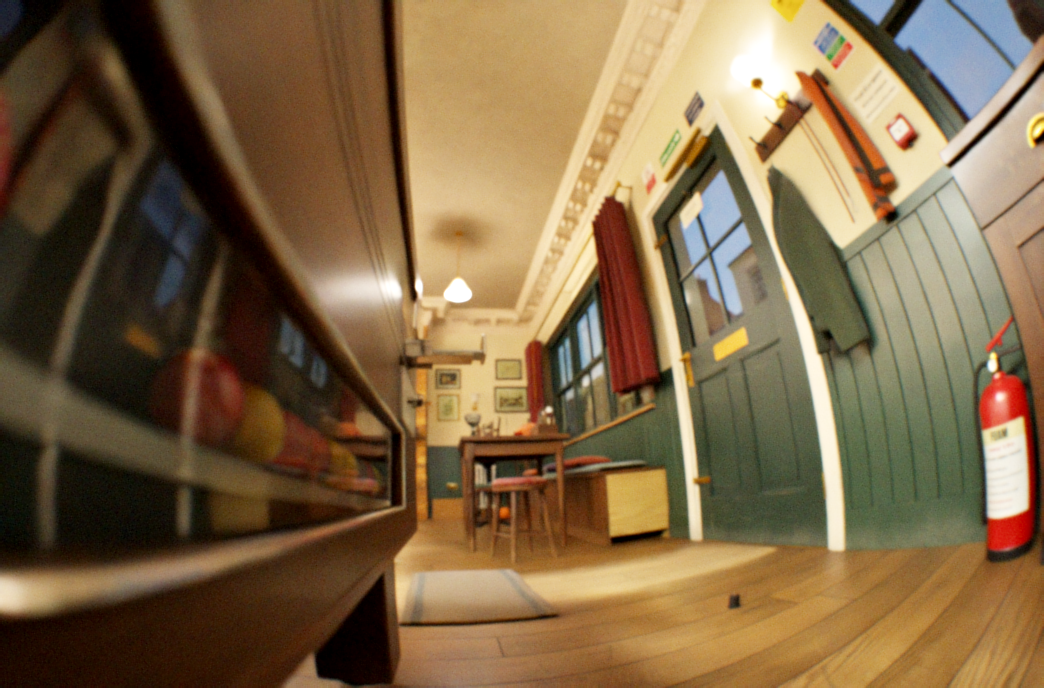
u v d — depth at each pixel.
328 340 0.233
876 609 0.484
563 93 2.622
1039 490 0.277
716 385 1.931
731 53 1.483
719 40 1.543
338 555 0.222
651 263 2.619
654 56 2.121
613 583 1.316
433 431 5.793
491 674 0.635
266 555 0.116
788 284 1.379
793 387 1.374
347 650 0.522
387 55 0.310
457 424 5.878
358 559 0.272
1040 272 0.235
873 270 0.958
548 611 1.027
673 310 2.357
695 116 1.917
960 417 0.613
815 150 1.135
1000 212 0.315
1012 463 0.337
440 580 1.491
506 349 6.371
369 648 0.530
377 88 0.299
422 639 0.828
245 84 0.095
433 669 0.653
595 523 2.415
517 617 0.986
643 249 2.728
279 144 0.133
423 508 5.070
